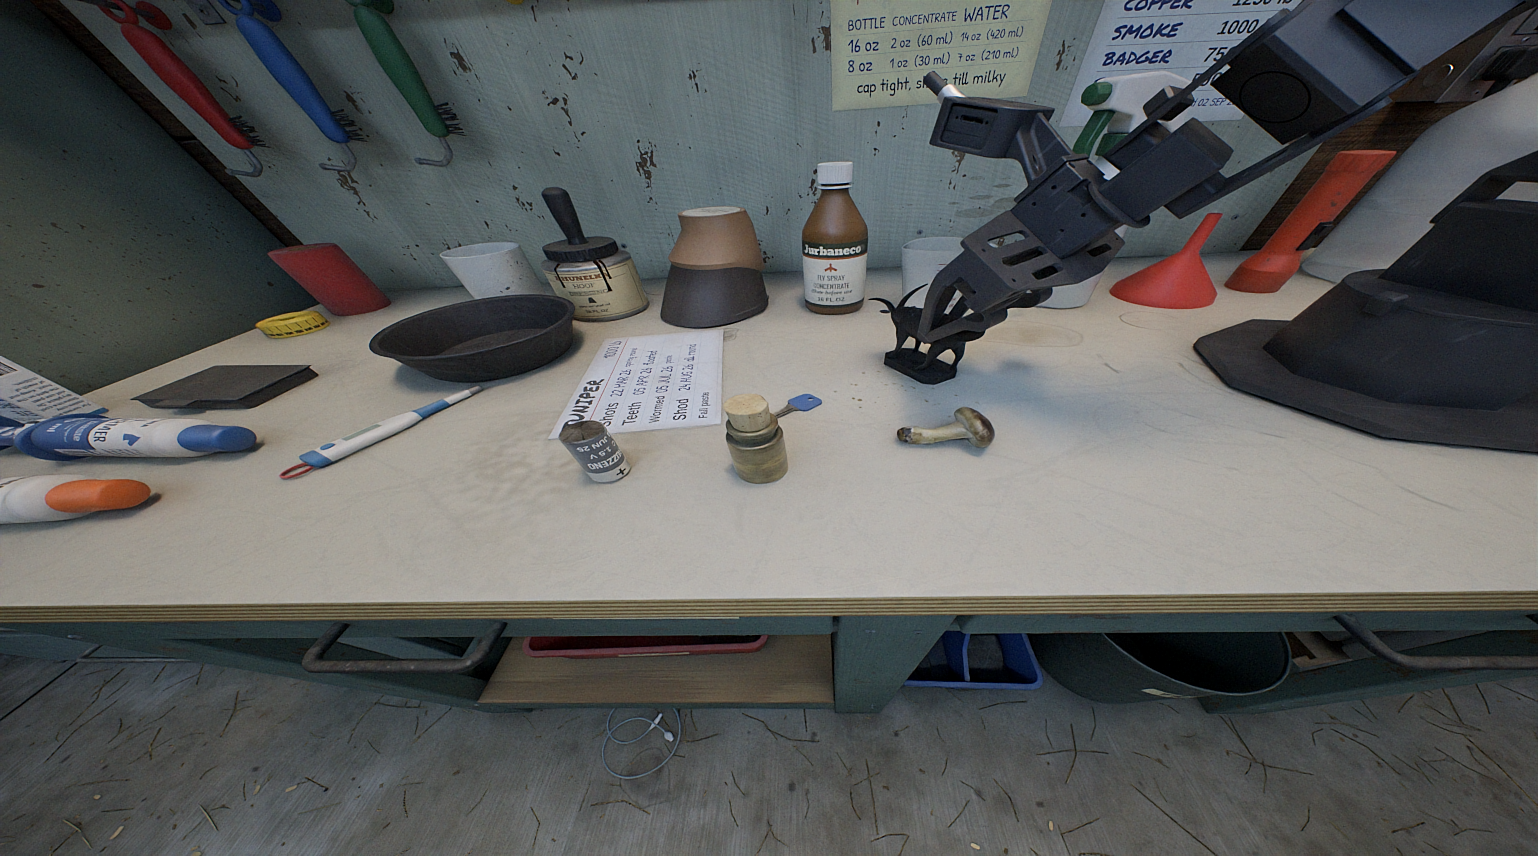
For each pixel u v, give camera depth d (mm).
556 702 732
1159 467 264
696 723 840
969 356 394
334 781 792
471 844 712
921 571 212
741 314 483
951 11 417
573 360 428
